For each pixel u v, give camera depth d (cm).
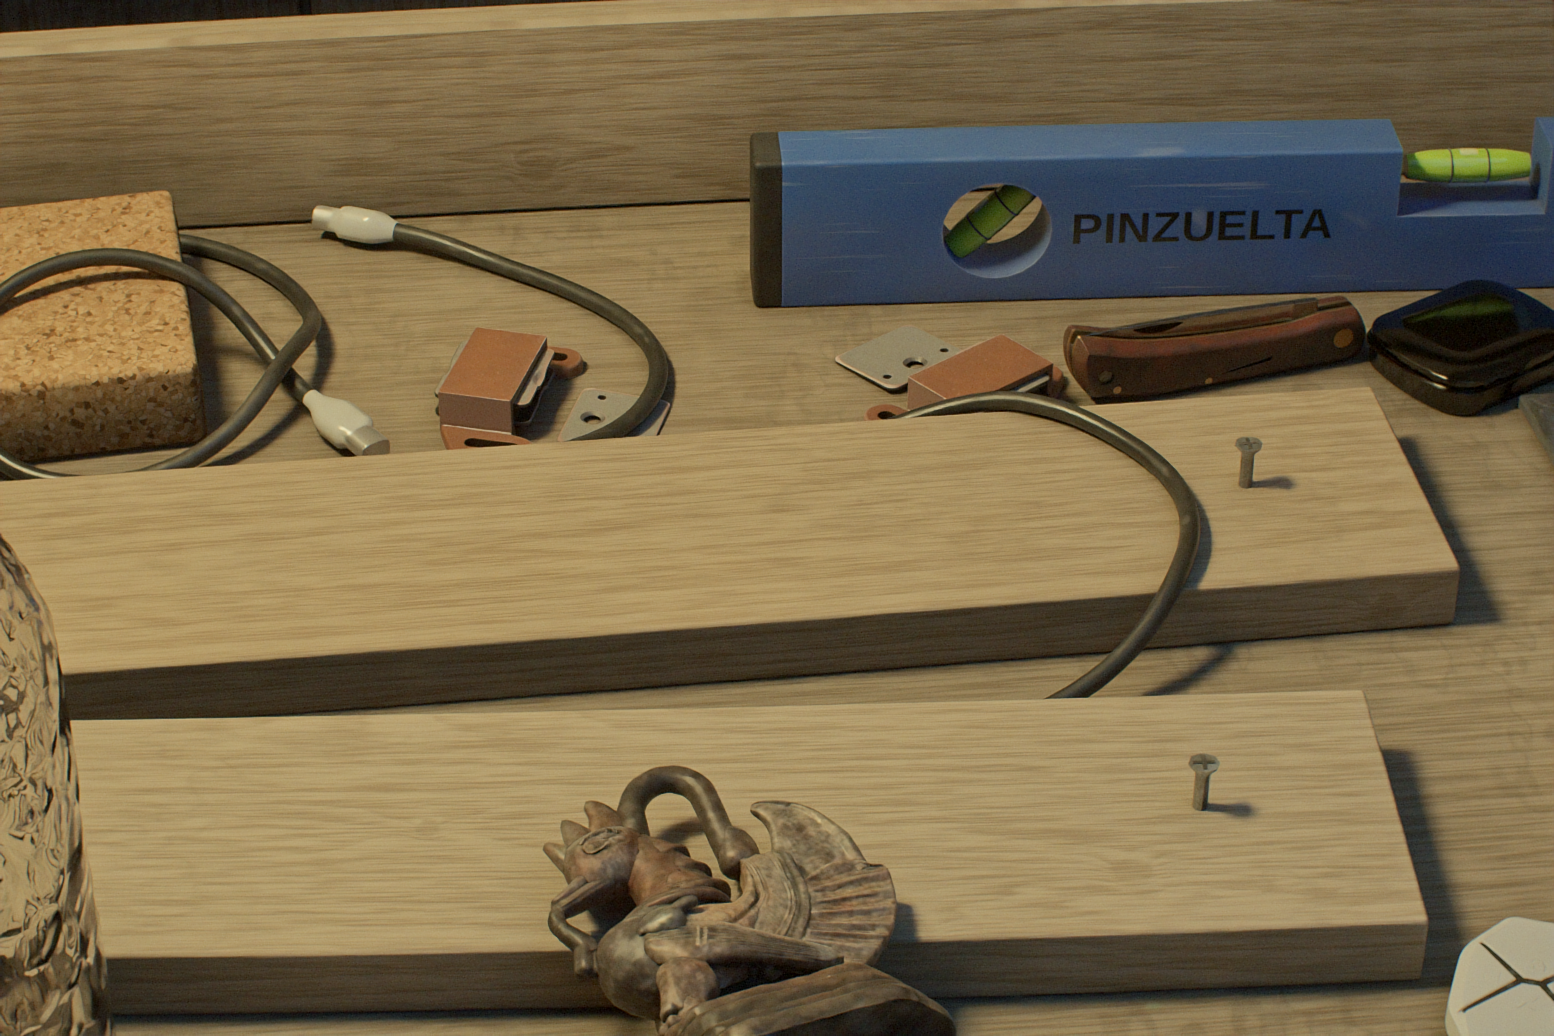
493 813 92.7
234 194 120.4
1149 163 114.6
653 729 95.5
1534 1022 87.5
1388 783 93.6
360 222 119.2
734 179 121.9
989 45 120.0
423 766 94.2
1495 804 96.1
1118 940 89.0
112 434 109.3
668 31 118.6
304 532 102.9
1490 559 105.4
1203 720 95.8
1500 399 112.0
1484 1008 87.9
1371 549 102.3
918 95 120.8
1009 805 93.0
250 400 109.6
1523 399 111.7
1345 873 90.7
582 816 92.6
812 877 88.6
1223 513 103.8
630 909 89.6
